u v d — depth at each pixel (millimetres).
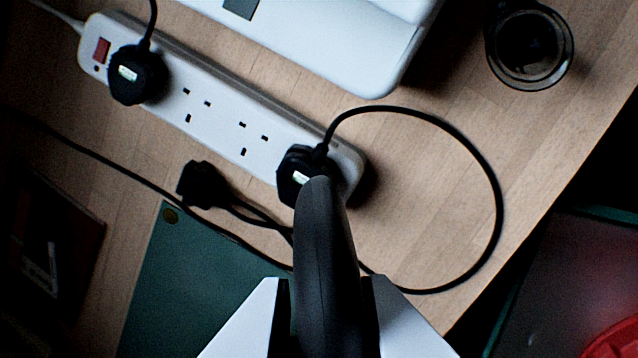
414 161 457
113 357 686
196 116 450
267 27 370
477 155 435
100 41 440
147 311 619
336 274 88
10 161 581
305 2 355
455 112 429
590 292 513
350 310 88
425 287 508
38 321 680
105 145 532
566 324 536
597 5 363
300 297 91
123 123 514
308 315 89
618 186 1163
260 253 534
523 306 539
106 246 594
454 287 500
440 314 518
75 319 672
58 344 686
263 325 97
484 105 421
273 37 372
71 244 596
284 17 364
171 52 436
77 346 701
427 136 444
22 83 527
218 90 435
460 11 394
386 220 488
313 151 419
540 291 527
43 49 501
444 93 425
